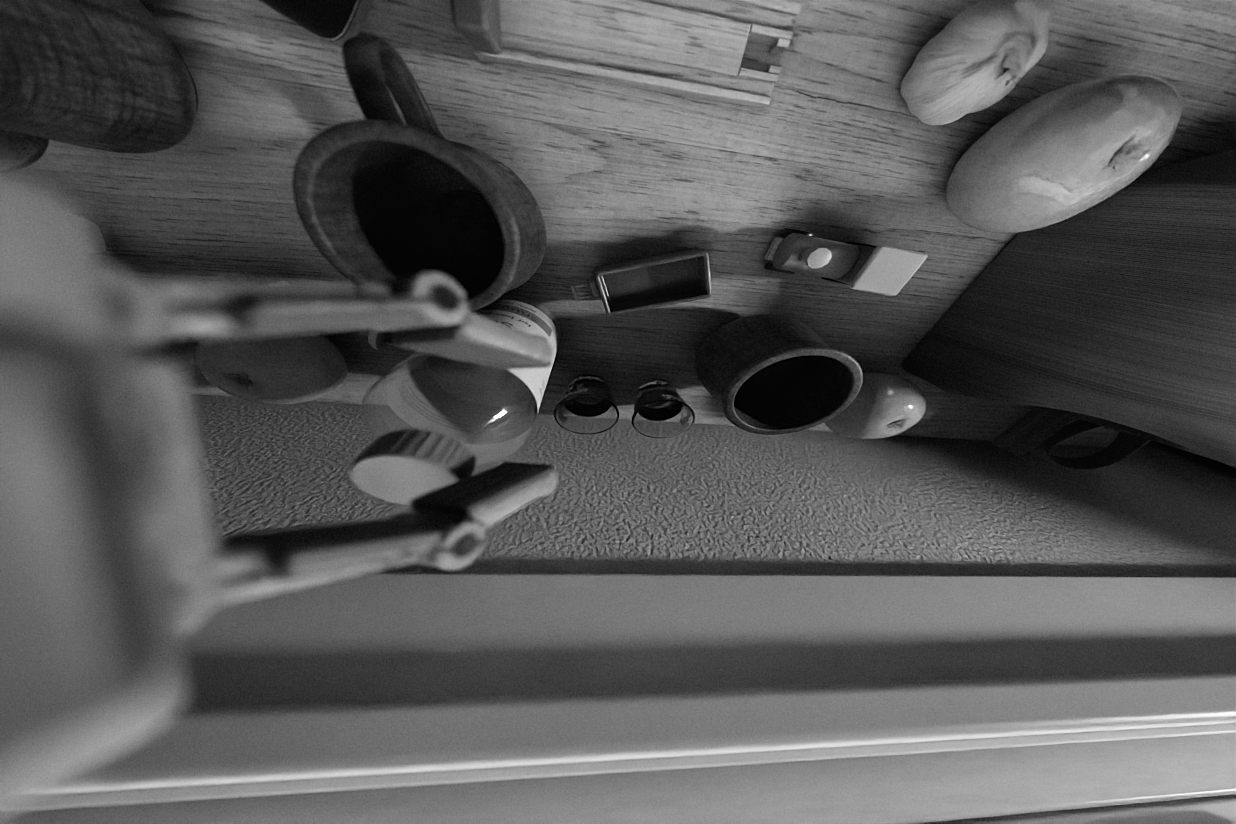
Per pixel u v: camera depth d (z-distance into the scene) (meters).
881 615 0.202
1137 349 0.203
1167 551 0.296
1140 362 0.204
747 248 0.242
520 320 0.212
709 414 0.356
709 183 0.214
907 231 0.239
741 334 0.237
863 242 0.243
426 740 0.121
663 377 0.320
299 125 0.187
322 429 0.310
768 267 0.240
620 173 0.209
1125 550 0.291
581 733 0.127
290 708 0.125
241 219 0.217
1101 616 0.219
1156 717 0.154
